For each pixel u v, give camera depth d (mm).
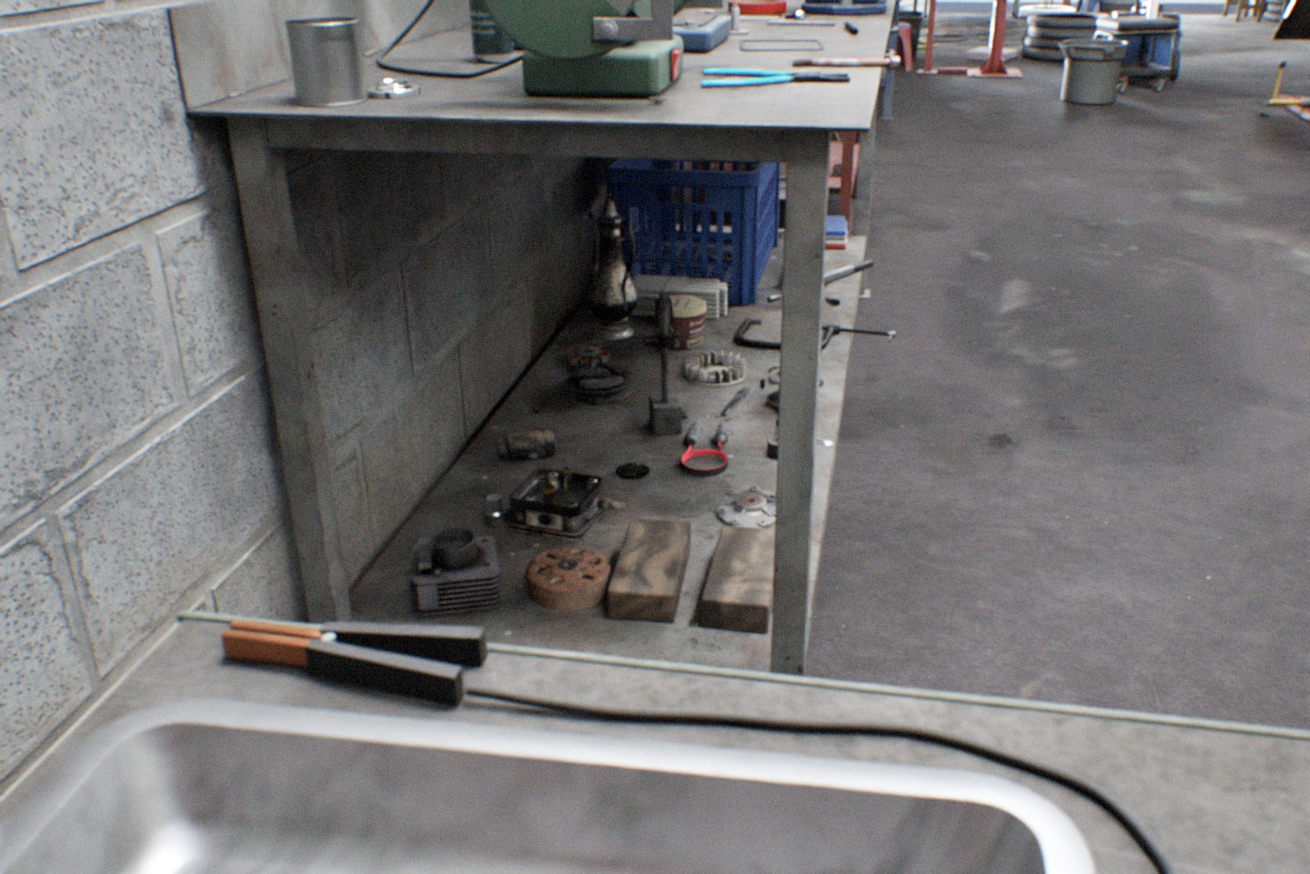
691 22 1579
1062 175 4713
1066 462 2375
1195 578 1974
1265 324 3102
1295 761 298
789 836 252
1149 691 1700
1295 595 1924
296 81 1223
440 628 338
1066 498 2236
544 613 1578
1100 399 2663
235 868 265
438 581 1546
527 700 317
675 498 1872
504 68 1474
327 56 1202
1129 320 3142
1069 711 320
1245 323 3111
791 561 1347
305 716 271
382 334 1732
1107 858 269
